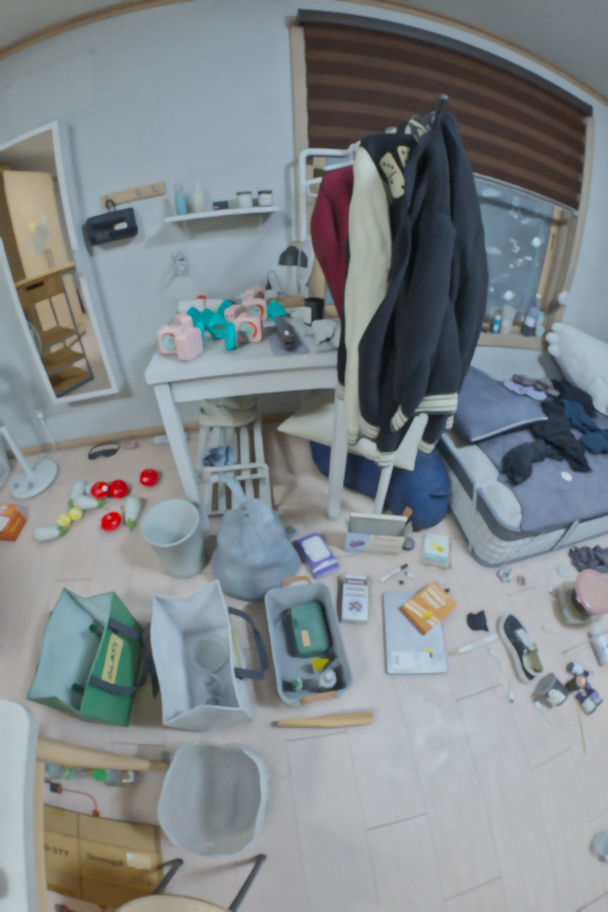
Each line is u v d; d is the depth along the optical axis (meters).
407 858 0.535
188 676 0.977
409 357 0.640
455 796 0.653
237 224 1.239
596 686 0.787
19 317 1.222
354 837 0.606
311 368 0.969
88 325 1.335
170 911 0.248
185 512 1.245
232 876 0.523
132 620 0.986
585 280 1.436
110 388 1.576
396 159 0.499
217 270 1.373
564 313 1.607
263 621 1.125
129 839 0.562
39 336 1.313
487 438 1.405
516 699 0.836
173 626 1.003
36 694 0.679
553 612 1.038
